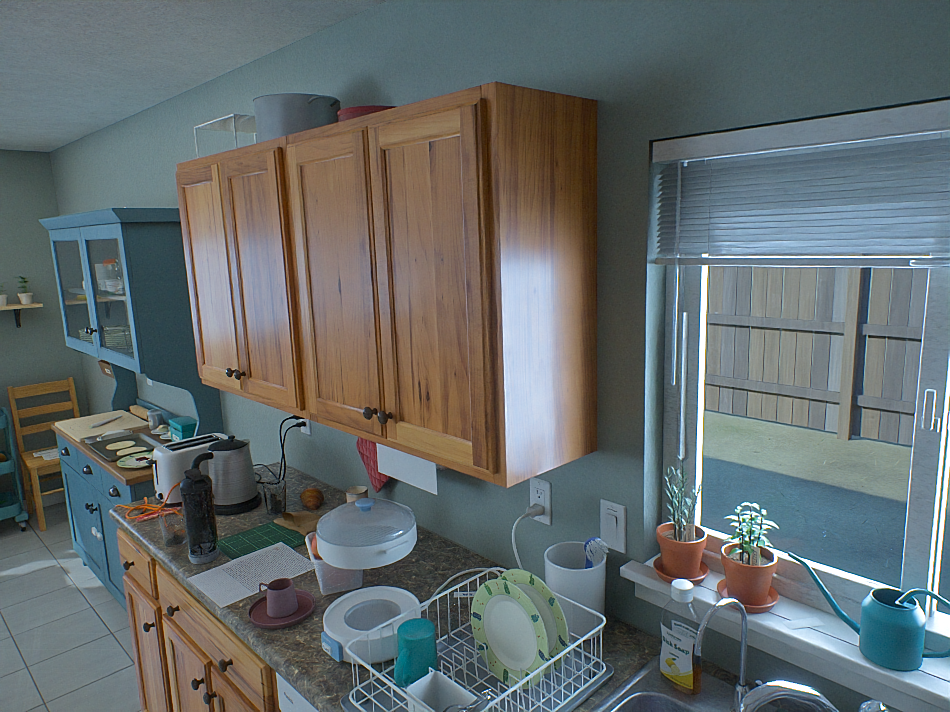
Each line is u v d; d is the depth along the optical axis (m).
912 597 1.138
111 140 3.624
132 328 2.809
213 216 2.090
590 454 1.551
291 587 1.622
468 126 1.219
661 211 1.350
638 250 1.376
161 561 1.961
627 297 1.412
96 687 2.810
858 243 1.101
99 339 3.201
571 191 1.365
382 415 1.517
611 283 1.436
